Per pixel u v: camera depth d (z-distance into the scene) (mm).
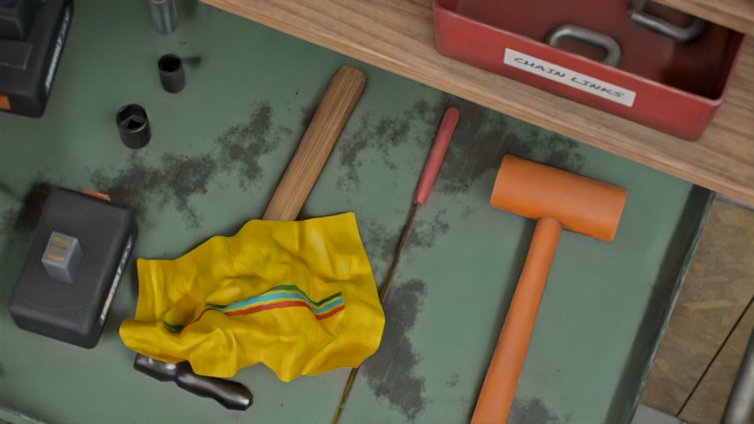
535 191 1585
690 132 1241
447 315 1598
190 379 1553
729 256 1921
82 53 1681
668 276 1608
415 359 1586
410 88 1667
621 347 1588
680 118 1225
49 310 1543
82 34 1687
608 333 1592
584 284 1606
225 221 1627
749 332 2092
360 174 1641
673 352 2249
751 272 1937
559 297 1603
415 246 1619
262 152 1648
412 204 1631
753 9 1047
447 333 1593
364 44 1285
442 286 1607
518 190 1588
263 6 1295
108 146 1651
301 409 1572
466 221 1626
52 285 1550
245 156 1647
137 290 1607
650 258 1614
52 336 1578
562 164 1643
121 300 1604
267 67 1675
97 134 1655
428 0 1296
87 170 1644
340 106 1638
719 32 1283
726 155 1256
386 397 1575
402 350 1588
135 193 1636
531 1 1291
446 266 1613
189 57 1679
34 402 1576
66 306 1544
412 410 1571
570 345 1589
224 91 1667
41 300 1546
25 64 1611
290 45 1682
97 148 1650
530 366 1583
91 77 1673
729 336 2135
